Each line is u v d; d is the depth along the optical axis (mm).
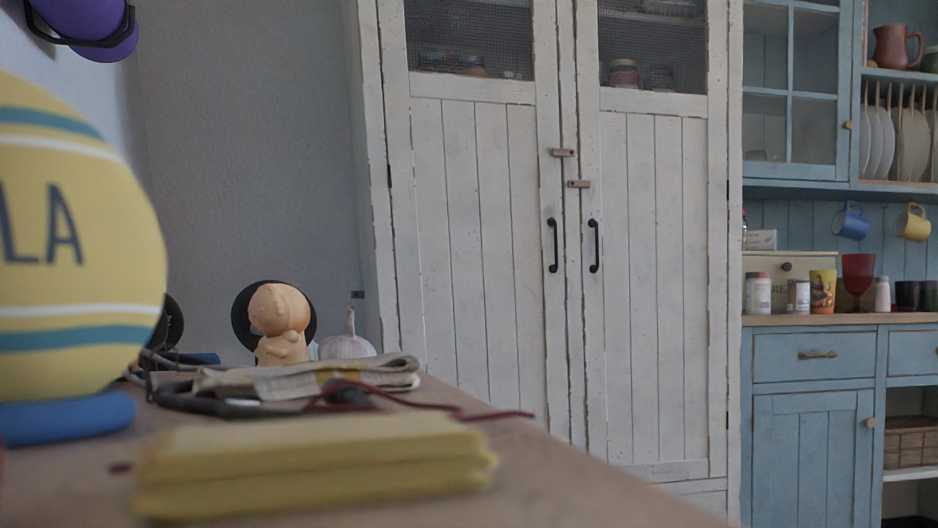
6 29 1131
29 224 394
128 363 483
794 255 2616
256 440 288
